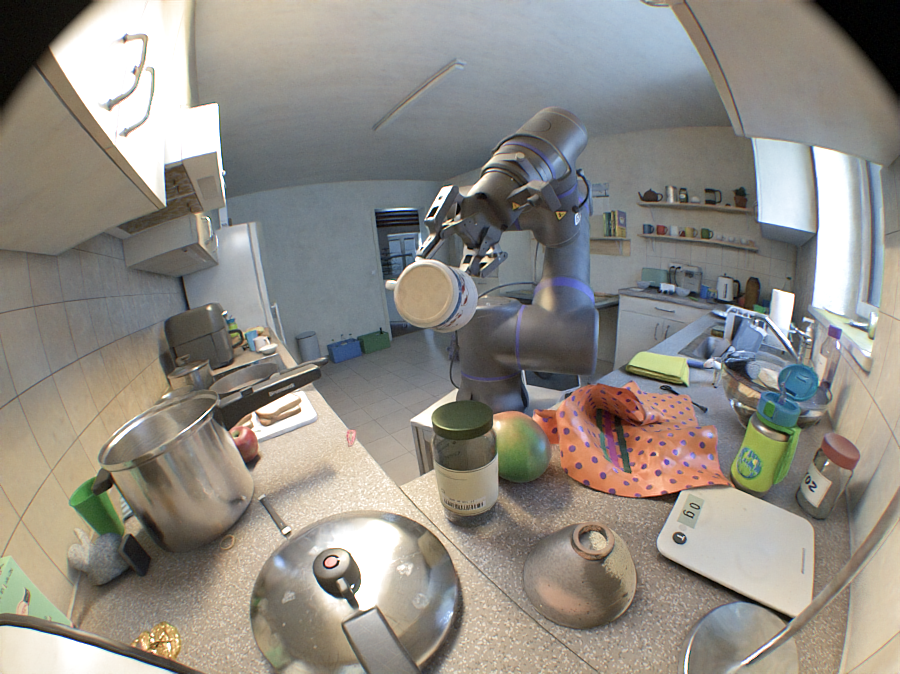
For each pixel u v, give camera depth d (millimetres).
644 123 1698
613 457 443
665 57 739
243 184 2440
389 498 421
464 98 1614
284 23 522
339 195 3500
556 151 309
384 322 4591
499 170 342
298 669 187
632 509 350
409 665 181
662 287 2184
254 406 429
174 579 270
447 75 1209
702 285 1920
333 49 830
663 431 431
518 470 379
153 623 204
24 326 184
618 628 220
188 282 1652
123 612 199
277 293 3515
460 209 361
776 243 1399
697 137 1505
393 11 625
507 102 1681
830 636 97
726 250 1801
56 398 287
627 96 1321
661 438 418
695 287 2010
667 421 513
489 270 411
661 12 402
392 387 3099
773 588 177
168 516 288
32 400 209
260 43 594
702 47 110
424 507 401
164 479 278
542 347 645
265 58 721
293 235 3364
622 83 1164
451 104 1705
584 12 574
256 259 1918
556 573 249
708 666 147
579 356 620
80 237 288
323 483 457
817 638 107
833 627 102
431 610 244
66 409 319
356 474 474
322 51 822
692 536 272
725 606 191
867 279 438
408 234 9637
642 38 647
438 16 695
